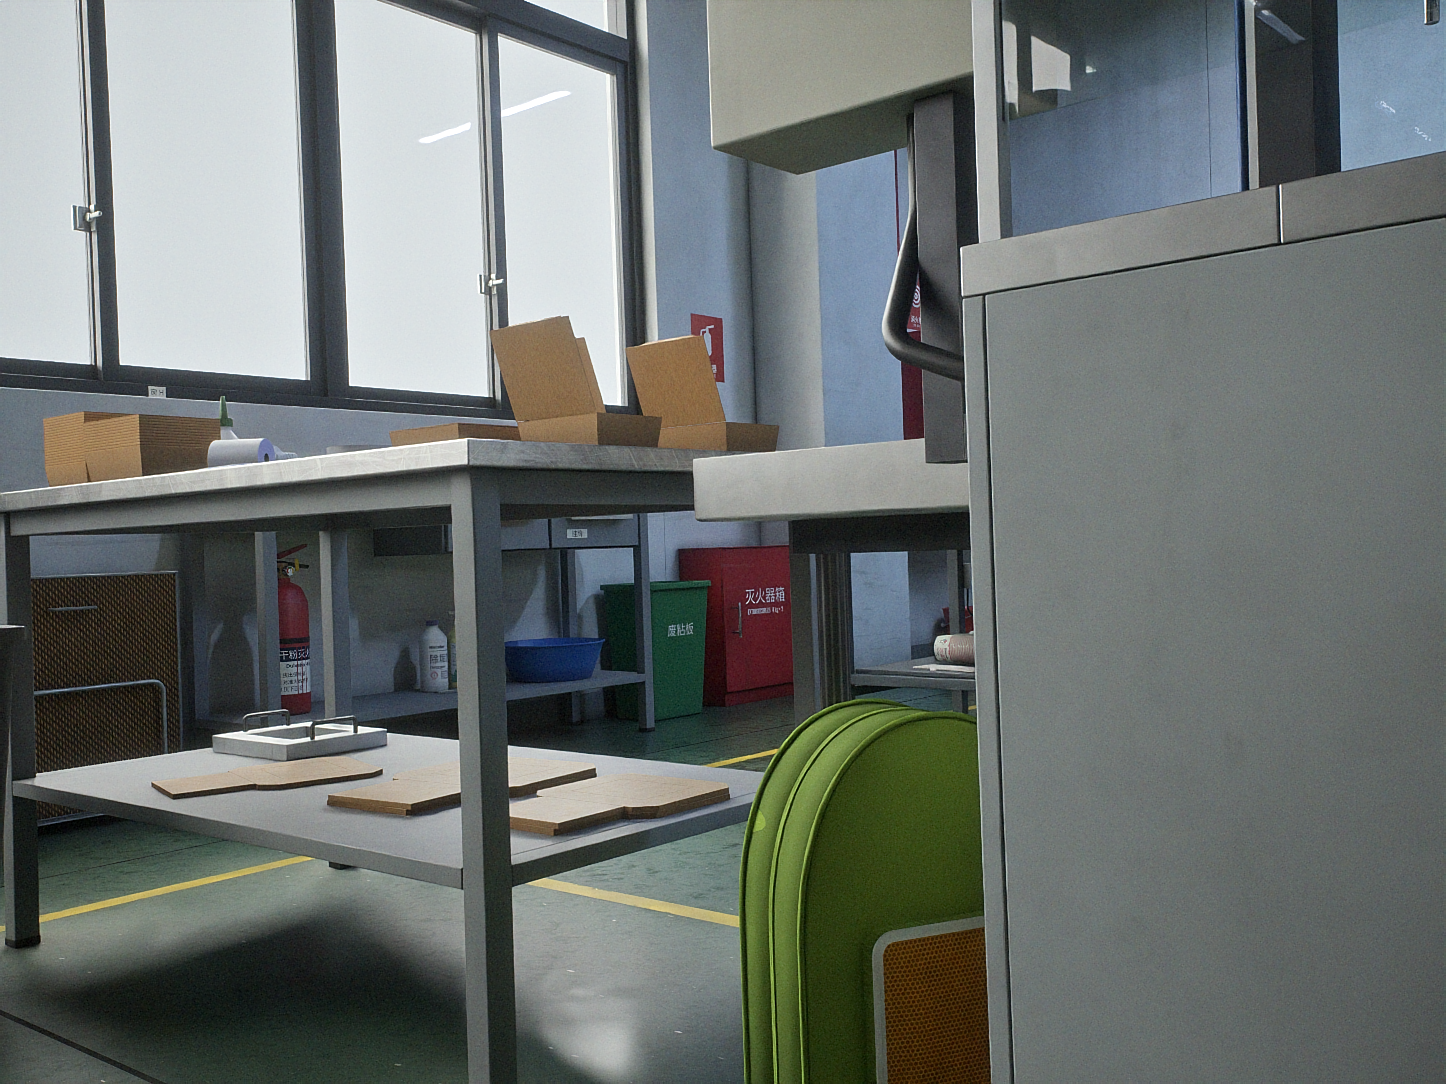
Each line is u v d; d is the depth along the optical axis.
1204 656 0.936
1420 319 0.846
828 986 1.153
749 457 1.440
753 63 1.286
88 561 3.649
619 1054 1.704
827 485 1.375
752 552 5.417
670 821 1.744
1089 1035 0.997
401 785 1.996
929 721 1.200
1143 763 0.966
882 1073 1.146
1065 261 0.997
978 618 1.049
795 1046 1.169
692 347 1.866
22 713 2.306
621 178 5.368
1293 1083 0.905
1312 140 0.962
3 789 1.988
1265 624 0.909
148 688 3.437
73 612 3.302
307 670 3.813
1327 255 0.880
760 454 1.430
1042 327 1.010
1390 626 0.860
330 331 4.317
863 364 5.830
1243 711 0.920
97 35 3.802
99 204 3.788
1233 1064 0.930
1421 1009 0.854
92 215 3.760
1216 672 0.931
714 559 5.305
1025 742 1.025
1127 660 0.972
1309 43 0.963
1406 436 0.852
